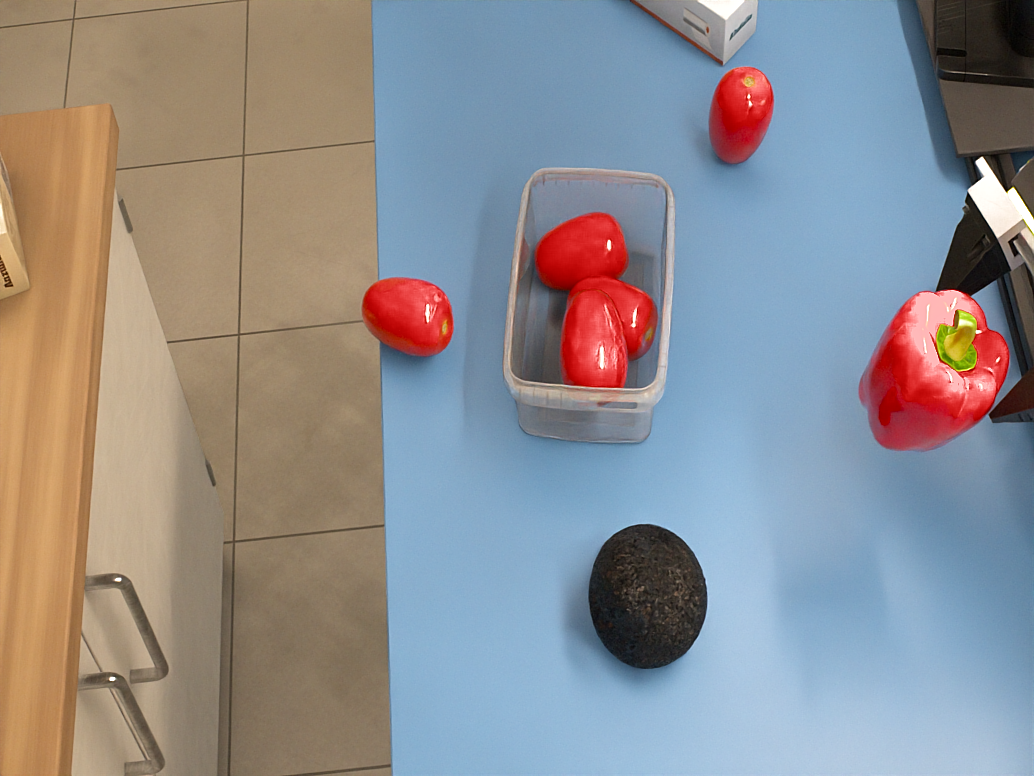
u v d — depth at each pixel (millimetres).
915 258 1342
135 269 1694
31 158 1522
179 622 1777
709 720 1150
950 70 1380
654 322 1272
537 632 1189
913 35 1466
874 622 1182
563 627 1190
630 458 1259
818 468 1247
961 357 1041
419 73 1467
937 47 1394
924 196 1374
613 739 1146
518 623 1193
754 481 1244
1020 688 1152
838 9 1485
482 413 1285
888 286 1329
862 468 1246
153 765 1486
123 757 1492
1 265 1412
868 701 1152
